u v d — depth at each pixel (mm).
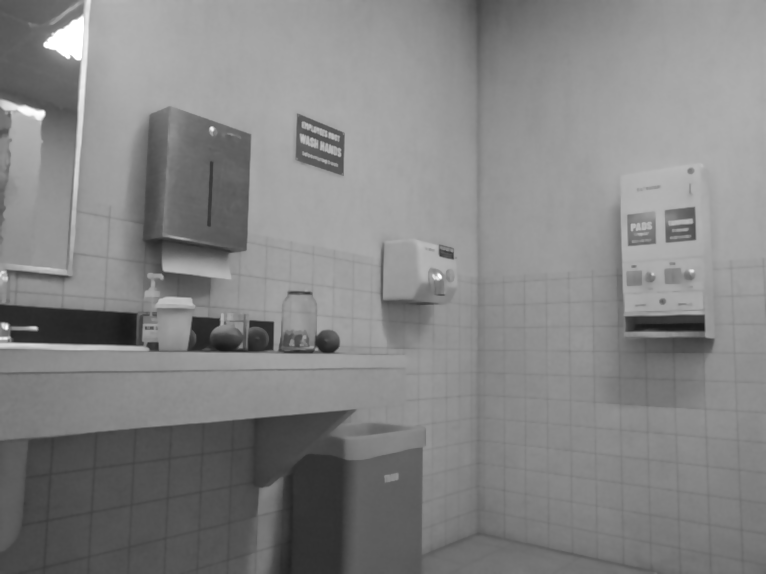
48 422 999
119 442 1673
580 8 2931
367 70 2557
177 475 1800
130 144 1741
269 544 2044
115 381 1088
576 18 2940
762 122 2420
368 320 2482
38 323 1509
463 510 2938
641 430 2597
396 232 2651
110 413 1078
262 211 2093
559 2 3001
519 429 2936
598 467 2693
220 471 1913
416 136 2800
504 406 2994
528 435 2905
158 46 1824
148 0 1806
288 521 2111
